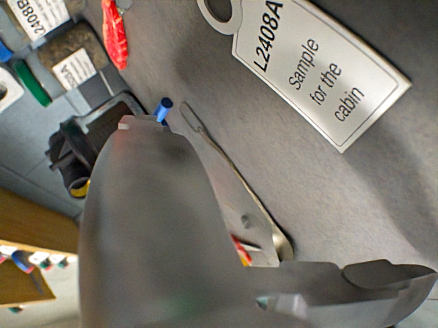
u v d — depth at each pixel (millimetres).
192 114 245
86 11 321
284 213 219
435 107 63
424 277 82
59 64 339
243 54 121
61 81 353
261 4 90
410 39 57
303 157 141
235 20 108
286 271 78
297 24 84
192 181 70
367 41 69
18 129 532
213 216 64
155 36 193
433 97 62
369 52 69
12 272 803
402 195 95
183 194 64
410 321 1969
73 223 969
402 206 99
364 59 72
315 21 77
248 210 307
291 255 253
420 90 64
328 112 102
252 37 107
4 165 566
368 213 123
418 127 72
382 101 77
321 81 94
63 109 600
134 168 66
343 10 68
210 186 74
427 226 92
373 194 111
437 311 1531
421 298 87
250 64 122
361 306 66
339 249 175
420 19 52
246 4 96
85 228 57
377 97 77
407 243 109
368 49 69
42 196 768
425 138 72
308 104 108
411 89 67
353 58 76
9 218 540
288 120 131
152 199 59
